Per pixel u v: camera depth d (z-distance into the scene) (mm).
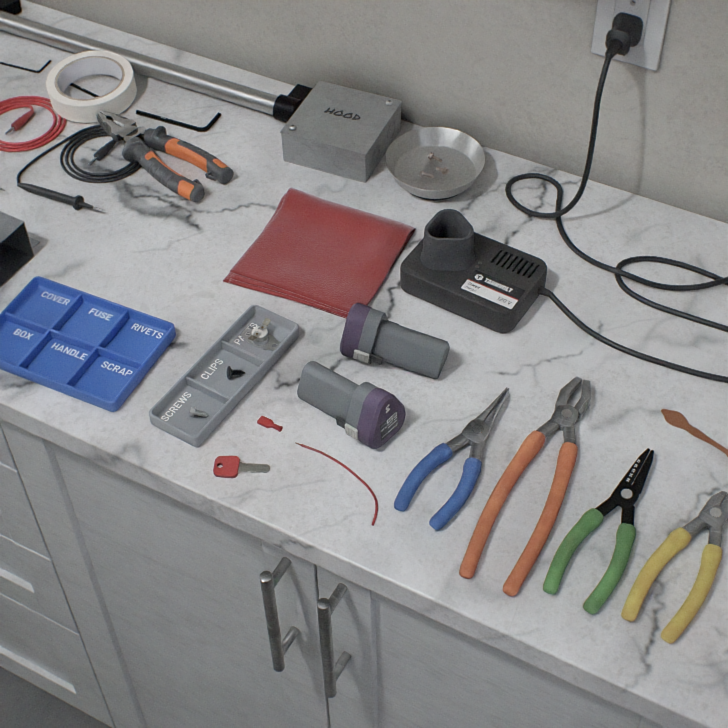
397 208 1345
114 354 1192
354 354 1177
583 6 1227
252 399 1168
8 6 1590
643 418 1144
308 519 1076
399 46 1376
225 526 1174
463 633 1087
